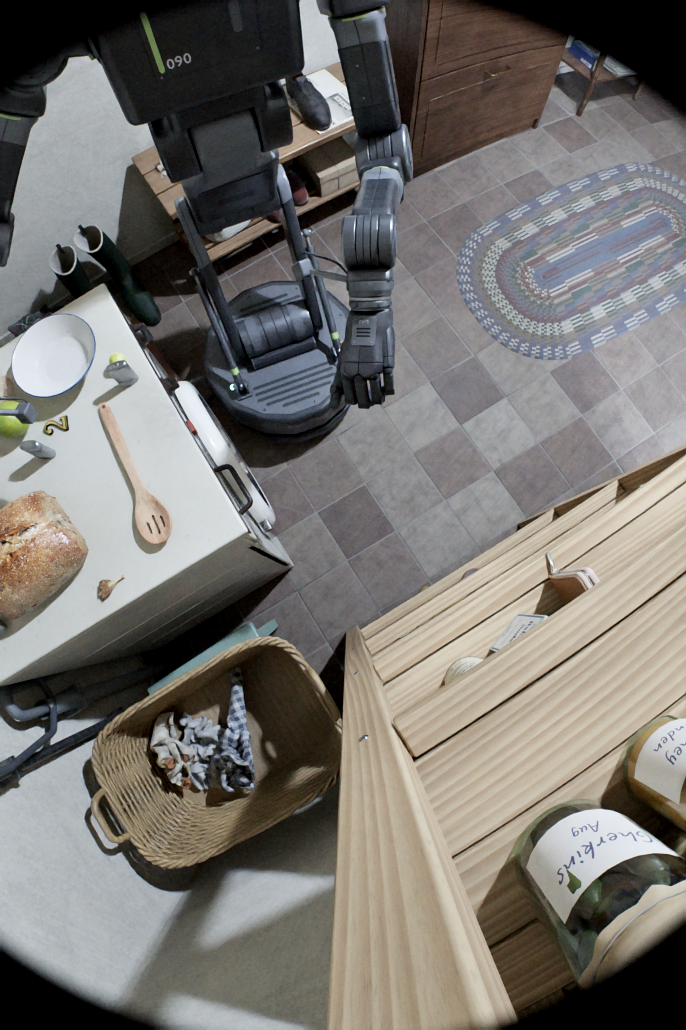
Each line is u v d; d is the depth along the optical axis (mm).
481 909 314
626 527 662
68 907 732
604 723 333
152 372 857
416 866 159
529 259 1796
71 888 769
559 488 1640
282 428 1517
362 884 166
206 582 1011
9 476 835
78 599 790
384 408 1721
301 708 1141
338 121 1421
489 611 651
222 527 801
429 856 161
